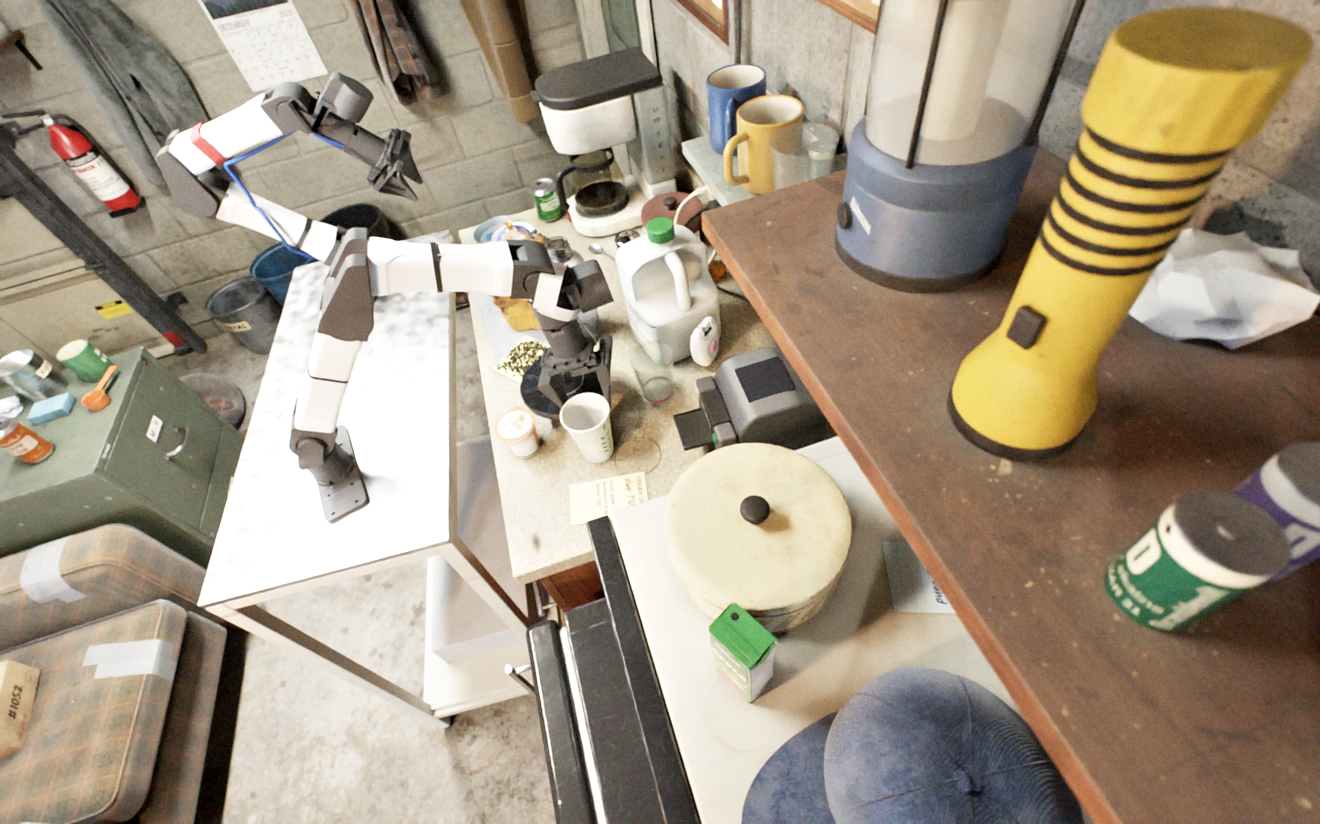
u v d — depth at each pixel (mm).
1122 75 182
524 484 1013
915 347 359
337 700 1716
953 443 314
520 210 2910
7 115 2021
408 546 922
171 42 2086
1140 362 329
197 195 1082
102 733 1323
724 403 943
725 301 1231
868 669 566
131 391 1656
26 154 2197
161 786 1384
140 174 2346
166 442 1723
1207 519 213
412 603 1874
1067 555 269
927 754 425
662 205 1330
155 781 1376
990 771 427
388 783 1560
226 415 2428
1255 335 308
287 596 1955
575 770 787
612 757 787
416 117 2481
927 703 455
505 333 1266
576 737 814
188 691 1544
